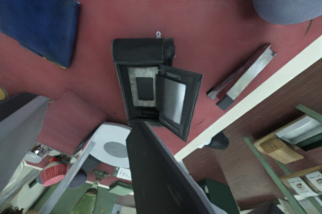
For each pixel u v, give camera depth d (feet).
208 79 0.531
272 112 3.324
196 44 0.449
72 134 0.521
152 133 0.203
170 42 0.365
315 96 2.904
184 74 0.323
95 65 0.545
